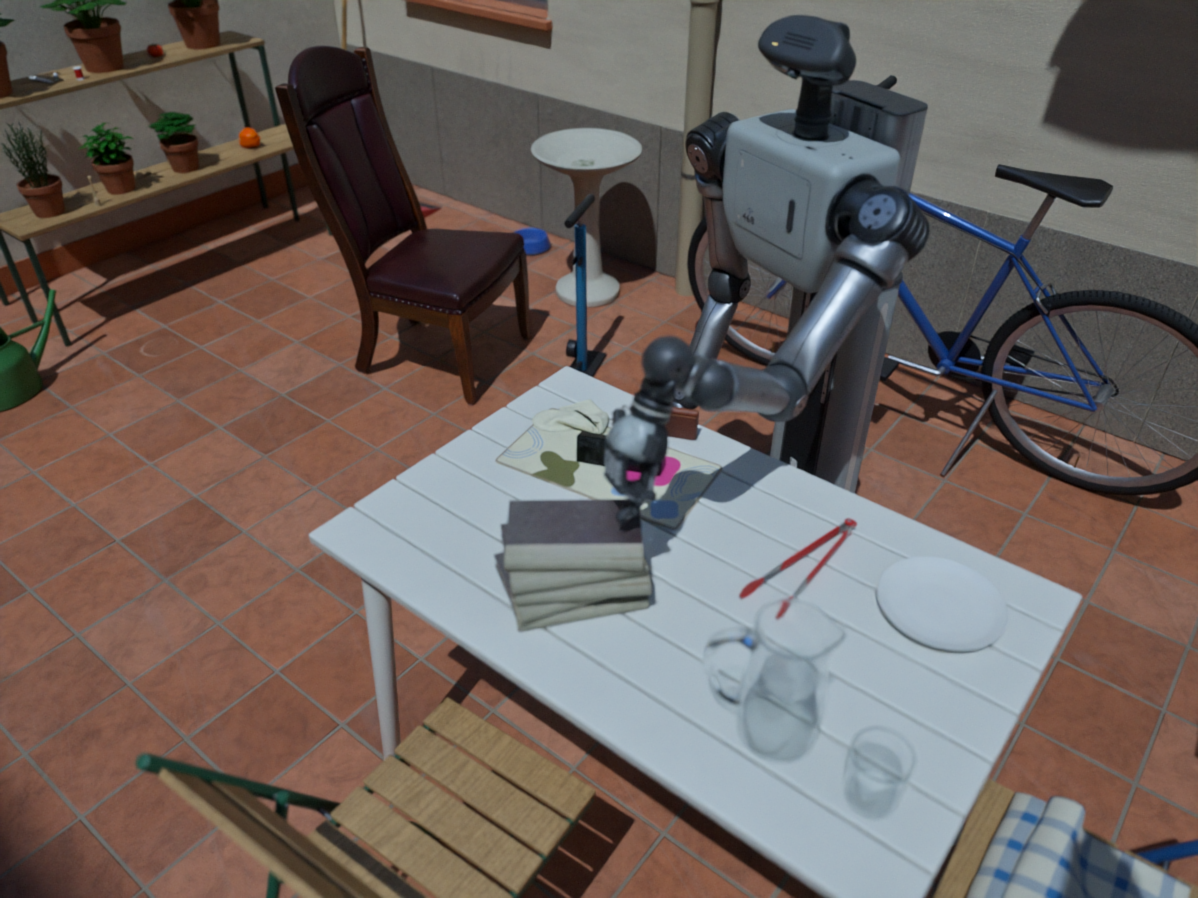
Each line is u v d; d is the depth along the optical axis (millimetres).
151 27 3852
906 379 3335
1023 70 2728
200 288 3858
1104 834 1966
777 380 1593
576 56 3717
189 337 3549
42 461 2949
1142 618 2443
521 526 1465
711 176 1939
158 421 3122
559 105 3883
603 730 1315
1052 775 2076
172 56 3708
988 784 1552
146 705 2217
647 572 1441
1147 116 2588
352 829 1486
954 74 2853
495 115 4140
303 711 2205
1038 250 2939
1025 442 2889
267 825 1240
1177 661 2331
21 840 1949
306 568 2578
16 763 2093
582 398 1964
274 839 1188
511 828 1488
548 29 3707
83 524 2717
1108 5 2522
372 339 3224
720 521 1661
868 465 2947
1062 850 1392
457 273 3022
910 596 1511
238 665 2312
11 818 1988
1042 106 2742
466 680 2278
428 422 3120
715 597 1516
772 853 1176
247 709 2209
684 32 3364
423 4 4104
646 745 1295
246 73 4252
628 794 2035
